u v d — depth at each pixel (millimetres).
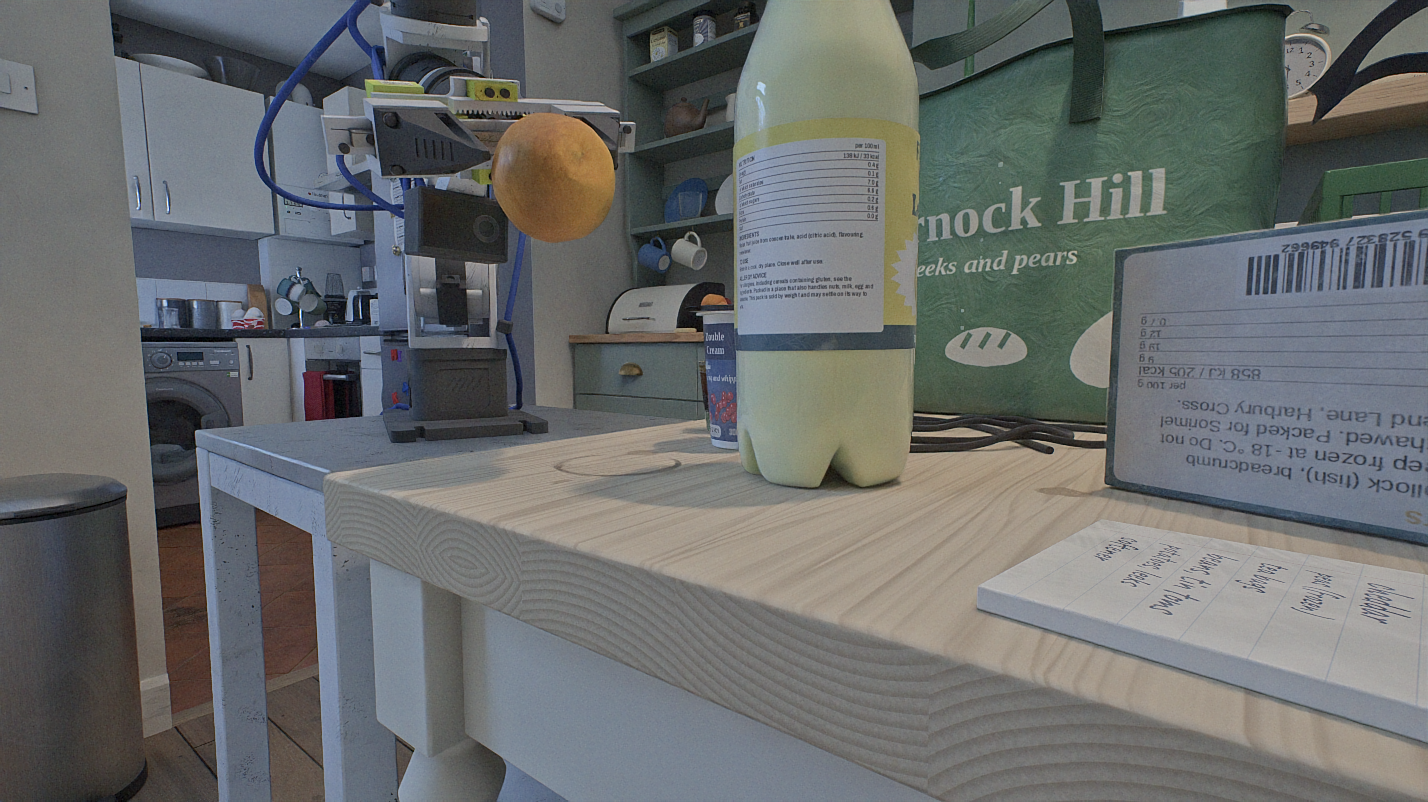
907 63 334
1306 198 1168
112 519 1206
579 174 362
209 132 3386
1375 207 1118
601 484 362
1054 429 489
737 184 358
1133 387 333
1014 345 645
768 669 198
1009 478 373
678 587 219
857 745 181
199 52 3602
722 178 2332
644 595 230
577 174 361
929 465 413
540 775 345
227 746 639
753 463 379
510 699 358
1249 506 293
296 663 1757
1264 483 288
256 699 654
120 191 1371
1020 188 627
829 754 234
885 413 340
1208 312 303
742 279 357
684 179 2483
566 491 345
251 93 3516
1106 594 183
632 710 297
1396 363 251
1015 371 647
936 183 683
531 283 2154
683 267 2517
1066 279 612
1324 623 165
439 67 482
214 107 3398
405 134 375
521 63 2103
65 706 1147
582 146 366
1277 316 281
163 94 3244
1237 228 535
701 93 2404
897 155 330
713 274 2430
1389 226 251
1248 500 293
